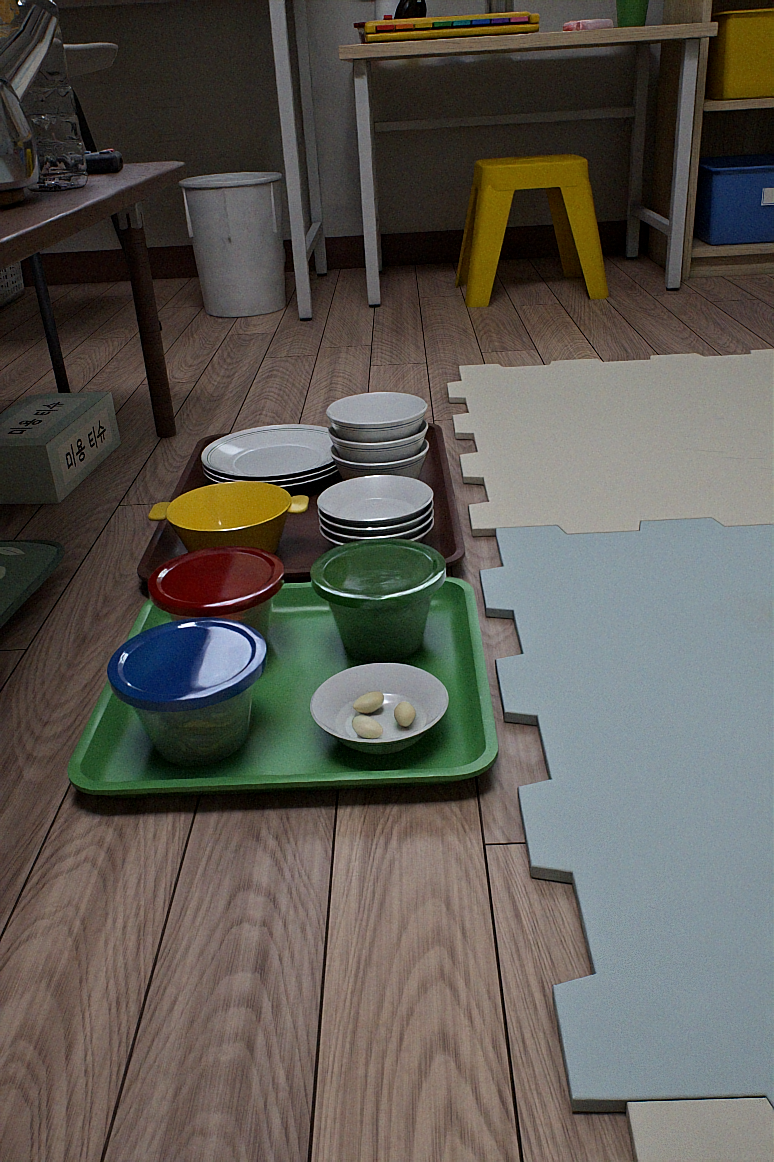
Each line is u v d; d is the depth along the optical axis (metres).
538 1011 0.476
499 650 0.773
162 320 1.944
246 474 1.085
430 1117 0.431
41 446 1.072
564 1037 0.452
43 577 0.876
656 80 2.168
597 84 2.172
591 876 0.540
